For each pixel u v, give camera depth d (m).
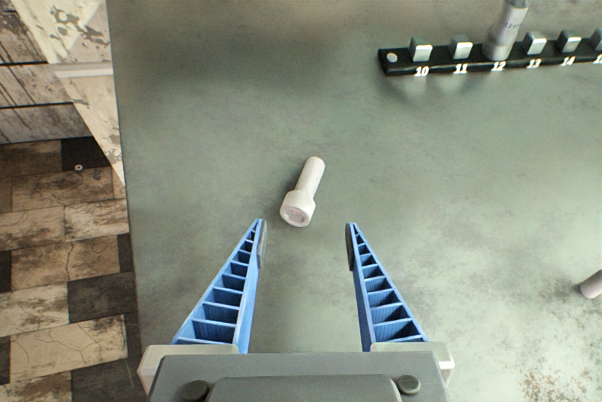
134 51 0.279
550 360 0.237
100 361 1.191
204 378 0.100
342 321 0.227
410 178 0.273
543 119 0.316
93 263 1.300
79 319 1.227
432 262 0.251
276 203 0.250
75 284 1.266
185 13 0.301
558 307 0.252
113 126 0.389
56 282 1.259
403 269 0.246
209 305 0.147
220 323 0.139
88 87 0.350
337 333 0.224
